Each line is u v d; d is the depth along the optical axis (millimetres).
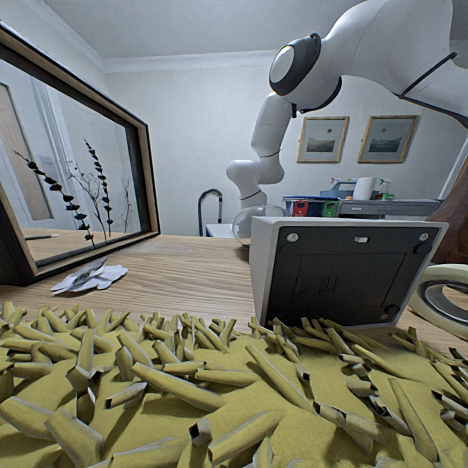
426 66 266
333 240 72
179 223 1890
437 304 101
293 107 436
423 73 273
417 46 244
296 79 345
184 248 236
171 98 1483
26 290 124
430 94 282
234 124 1501
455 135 1365
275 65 345
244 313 106
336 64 321
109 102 188
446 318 95
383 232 73
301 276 77
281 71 341
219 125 1516
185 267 172
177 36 1166
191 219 1858
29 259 130
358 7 267
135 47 1262
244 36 1153
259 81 1378
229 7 980
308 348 56
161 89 1468
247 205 622
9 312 70
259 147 523
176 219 1877
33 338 52
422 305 105
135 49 1279
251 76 1372
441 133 1370
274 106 447
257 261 105
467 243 118
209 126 1527
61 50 1137
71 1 972
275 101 441
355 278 81
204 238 297
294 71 332
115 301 114
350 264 78
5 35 109
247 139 1531
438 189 1509
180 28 1110
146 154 261
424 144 1407
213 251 226
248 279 151
